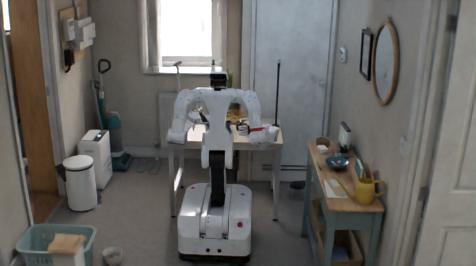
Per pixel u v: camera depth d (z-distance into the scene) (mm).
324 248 2635
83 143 4123
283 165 4954
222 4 4695
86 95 4598
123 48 4667
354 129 3351
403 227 2308
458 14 1896
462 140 2098
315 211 3521
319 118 4333
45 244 3462
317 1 3958
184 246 3225
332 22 4008
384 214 2568
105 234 3633
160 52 4784
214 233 3194
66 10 3915
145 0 4648
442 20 1932
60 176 4107
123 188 4379
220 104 3214
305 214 3597
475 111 2042
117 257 3248
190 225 3210
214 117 3236
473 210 2222
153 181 4535
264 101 4283
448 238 2282
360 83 3198
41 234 3305
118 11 4535
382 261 2563
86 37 4173
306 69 4172
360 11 3210
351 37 3489
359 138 3198
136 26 4587
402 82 2323
